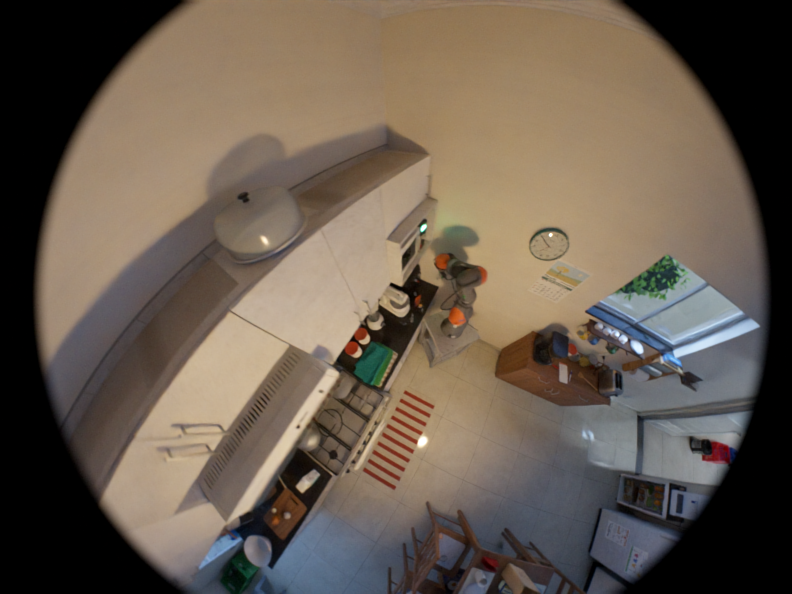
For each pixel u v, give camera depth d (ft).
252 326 1.350
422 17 1.279
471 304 3.928
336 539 3.862
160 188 0.855
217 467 1.409
